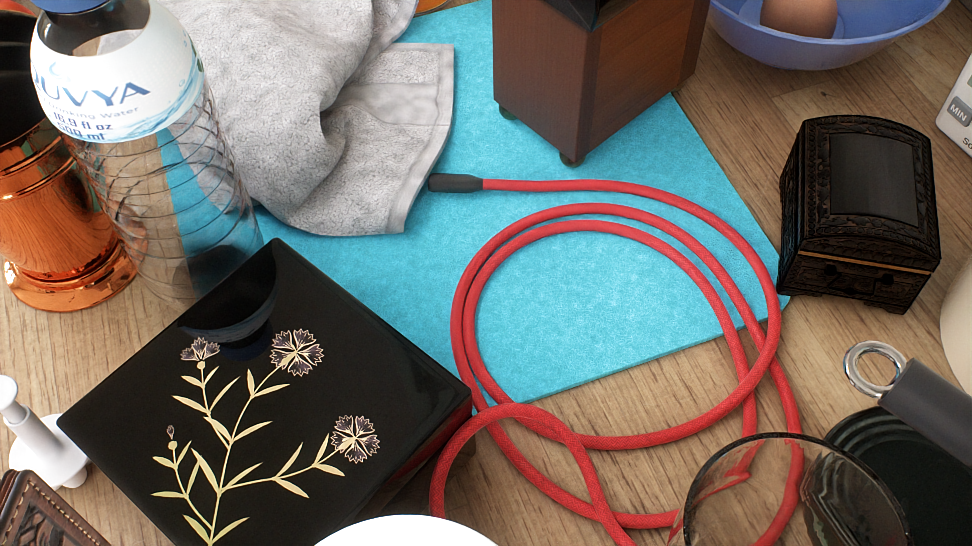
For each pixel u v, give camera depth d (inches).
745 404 17.94
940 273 19.75
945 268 19.82
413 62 22.80
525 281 19.64
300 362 15.71
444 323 19.11
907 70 22.99
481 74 22.97
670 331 18.92
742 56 23.36
